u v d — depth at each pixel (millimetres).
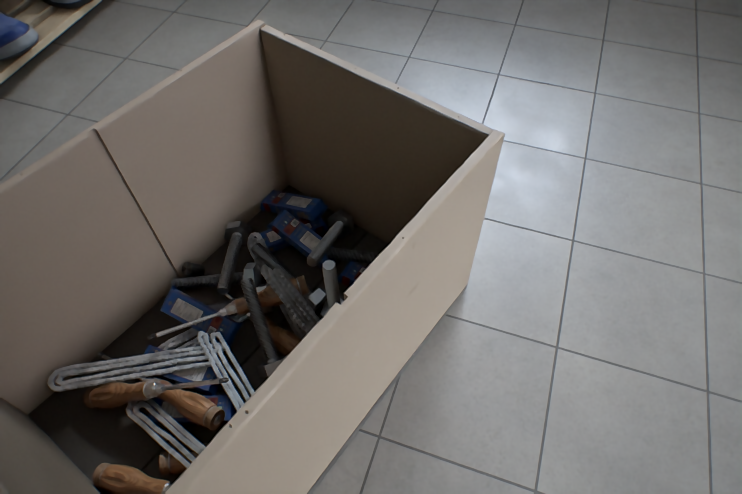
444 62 1153
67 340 680
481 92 1090
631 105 1061
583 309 787
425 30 1227
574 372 729
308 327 690
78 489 541
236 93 712
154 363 700
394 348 634
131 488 602
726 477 648
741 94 1078
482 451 669
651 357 741
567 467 656
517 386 718
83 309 676
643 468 655
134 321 766
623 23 1235
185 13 1281
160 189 684
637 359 740
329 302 727
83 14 1216
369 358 565
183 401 643
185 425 670
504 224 884
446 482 647
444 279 667
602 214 895
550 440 676
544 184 937
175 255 768
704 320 775
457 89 1097
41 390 687
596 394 711
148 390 643
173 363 698
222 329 725
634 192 923
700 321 774
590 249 852
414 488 644
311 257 739
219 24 1251
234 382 713
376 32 1224
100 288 682
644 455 664
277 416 425
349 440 669
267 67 734
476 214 634
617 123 1030
